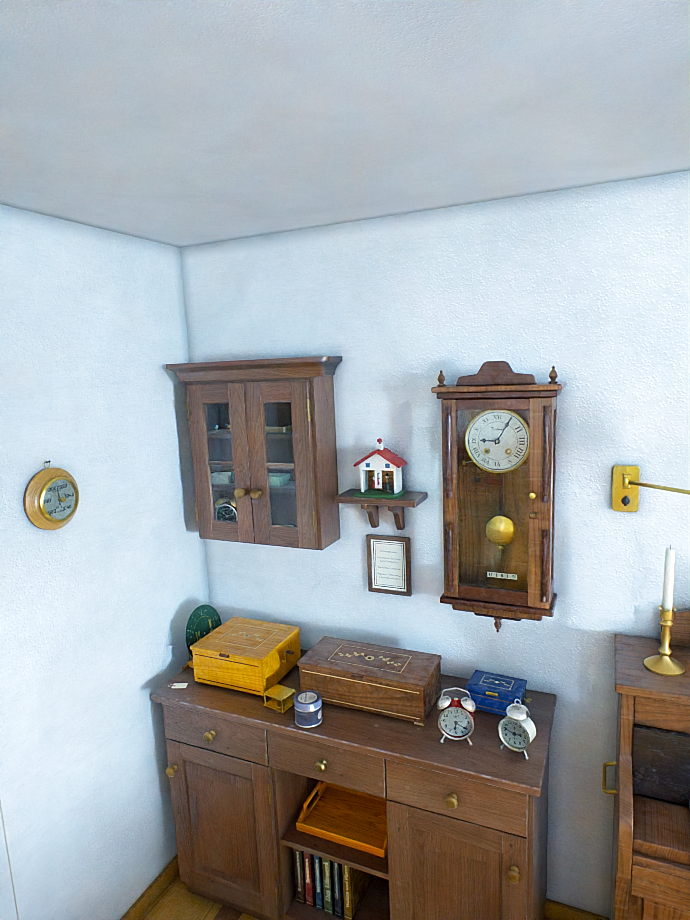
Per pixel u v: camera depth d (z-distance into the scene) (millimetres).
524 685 1751
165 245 2061
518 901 1534
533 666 1854
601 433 1660
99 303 1805
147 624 2037
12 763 1585
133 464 1955
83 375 1759
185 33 784
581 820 1875
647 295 1558
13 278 1545
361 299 1882
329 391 1943
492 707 1741
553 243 1628
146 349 1993
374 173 1392
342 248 1879
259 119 1064
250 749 1824
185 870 2040
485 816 1532
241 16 752
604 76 956
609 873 1867
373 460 1863
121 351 1892
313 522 1899
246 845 1902
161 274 2047
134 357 1944
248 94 965
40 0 702
